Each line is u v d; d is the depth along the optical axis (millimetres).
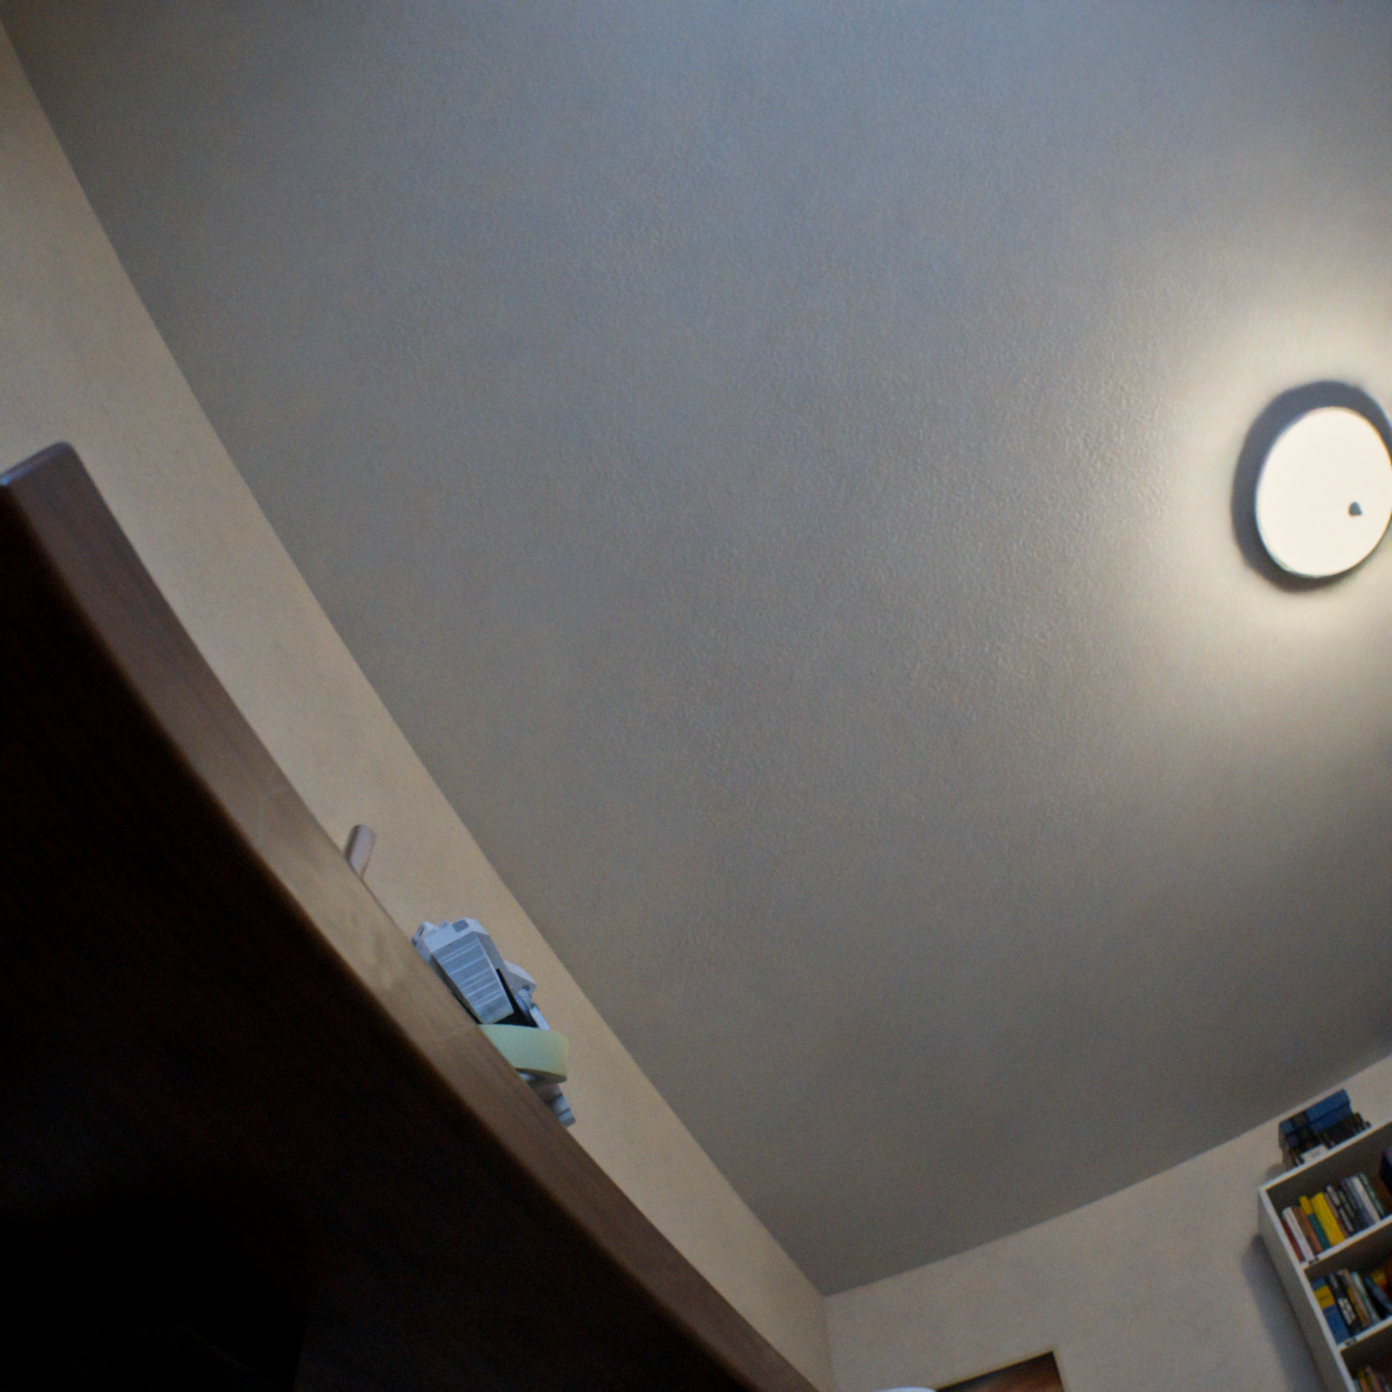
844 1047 2607
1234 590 2047
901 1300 3090
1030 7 1494
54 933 166
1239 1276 2558
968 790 2250
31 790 151
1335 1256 2207
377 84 1536
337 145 1583
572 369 1803
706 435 1870
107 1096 186
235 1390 205
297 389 1788
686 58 1546
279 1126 190
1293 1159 2546
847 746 2184
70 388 1384
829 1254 3091
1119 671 2128
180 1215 207
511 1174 197
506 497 1909
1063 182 1654
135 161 1554
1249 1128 2963
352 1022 176
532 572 1980
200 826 155
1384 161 1591
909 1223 3030
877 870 2339
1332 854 2413
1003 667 2113
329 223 1650
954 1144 2840
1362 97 1529
